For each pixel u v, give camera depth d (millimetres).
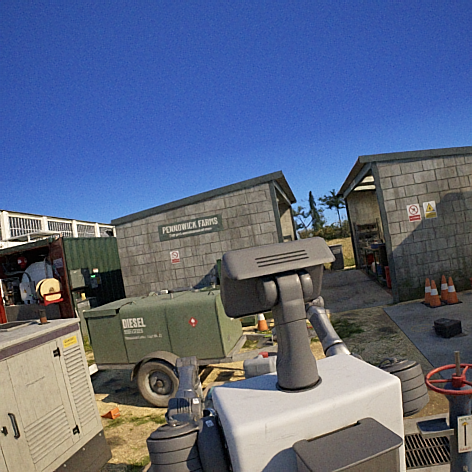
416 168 6398
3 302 8781
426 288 5932
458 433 1340
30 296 8889
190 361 1153
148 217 7897
